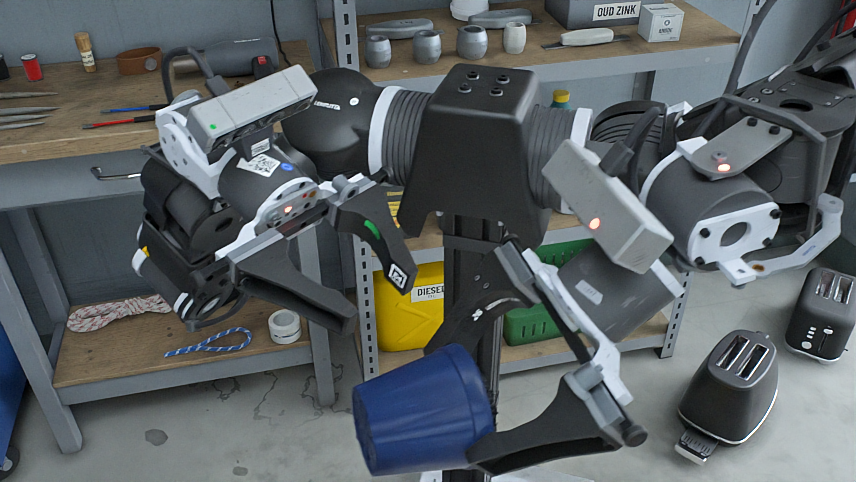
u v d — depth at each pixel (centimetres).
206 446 187.9
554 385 203.7
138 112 142.8
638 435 37.5
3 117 139.4
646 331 206.5
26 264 191.5
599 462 182.6
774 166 43.8
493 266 49.4
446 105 66.0
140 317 191.9
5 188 142.5
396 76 143.7
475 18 162.3
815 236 43.1
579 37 153.8
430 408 42.6
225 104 48.0
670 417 194.0
